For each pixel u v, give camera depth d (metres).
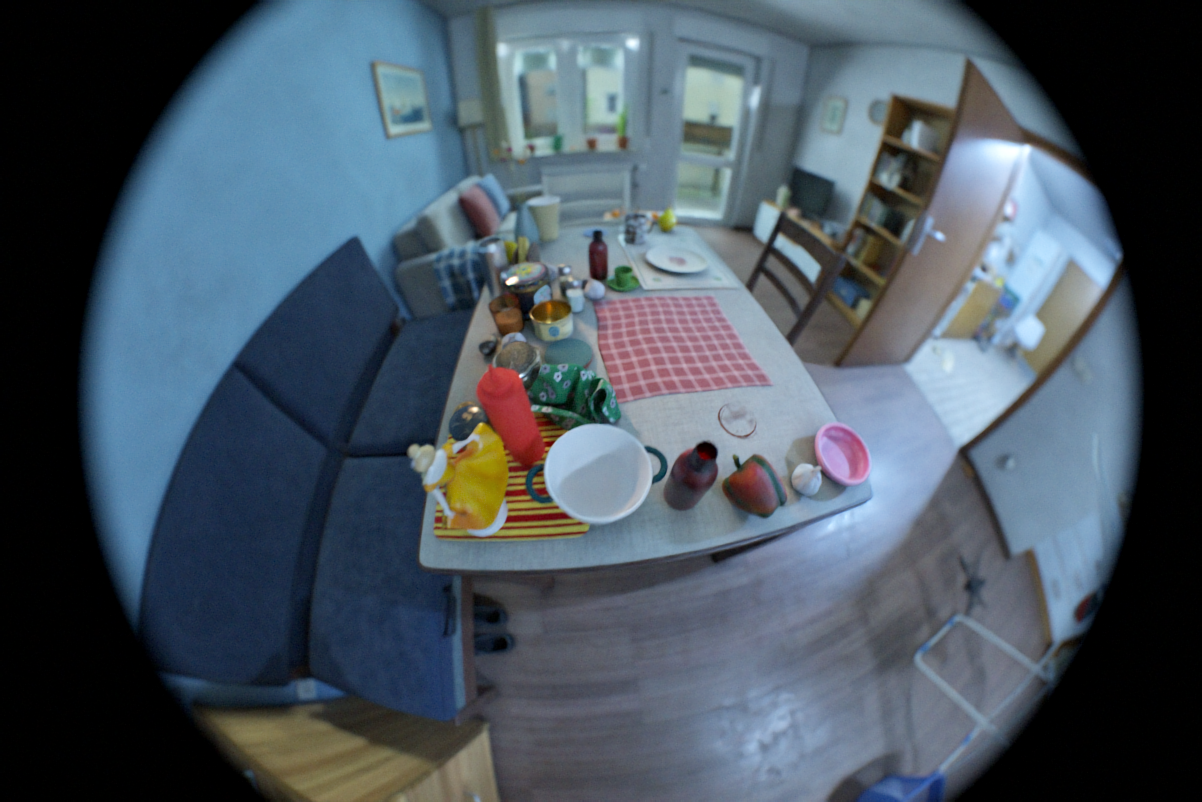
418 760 0.267
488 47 1.221
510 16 1.095
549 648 0.776
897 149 1.084
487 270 0.626
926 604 0.679
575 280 0.613
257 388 0.459
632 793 0.411
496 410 0.317
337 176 0.725
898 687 0.481
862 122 1.282
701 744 0.530
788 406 0.506
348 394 0.836
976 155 0.403
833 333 1.854
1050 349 1.213
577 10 1.138
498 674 0.698
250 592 0.281
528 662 0.738
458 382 0.543
